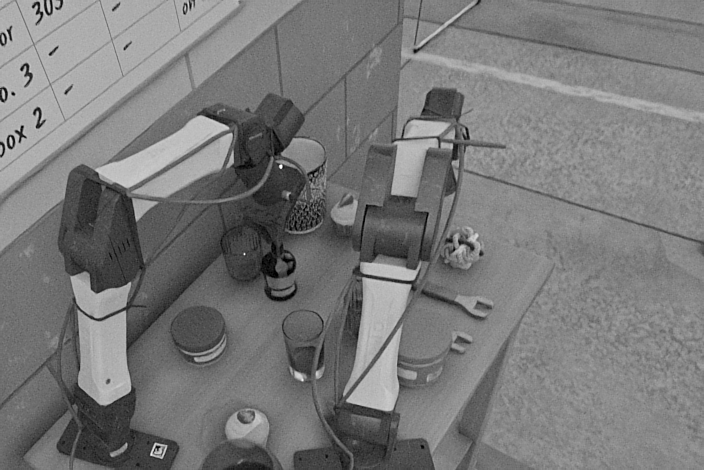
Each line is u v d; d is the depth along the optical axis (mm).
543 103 2606
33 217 890
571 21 2920
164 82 975
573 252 2119
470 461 1634
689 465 1641
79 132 873
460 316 1075
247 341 1121
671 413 1732
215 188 1193
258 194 956
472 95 2717
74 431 1056
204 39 1003
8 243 876
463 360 1023
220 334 1064
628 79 2605
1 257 877
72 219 764
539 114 2569
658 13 2843
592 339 1910
